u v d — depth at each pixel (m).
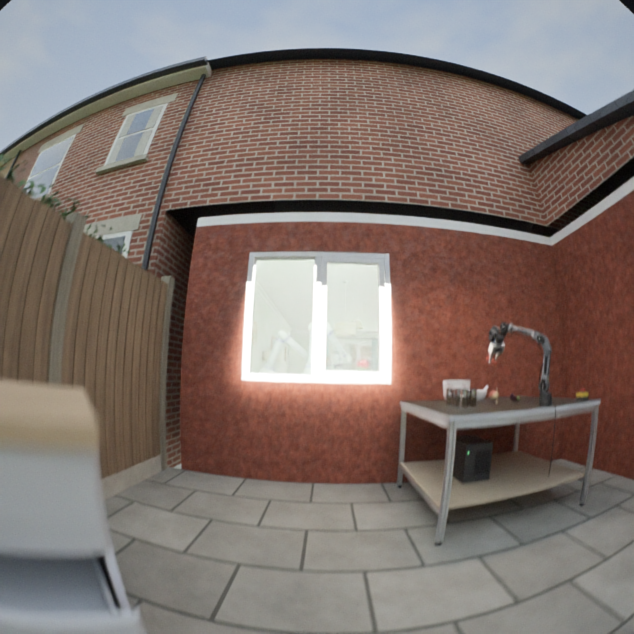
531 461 1.917
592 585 0.544
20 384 0.556
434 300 2.673
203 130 3.012
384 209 9.226
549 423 2.453
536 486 1.407
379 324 2.690
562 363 2.530
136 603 0.700
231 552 1.270
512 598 0.715
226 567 1.123
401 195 2.778
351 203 9.153
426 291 2.687
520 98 3.010
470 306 2.653
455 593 0.866
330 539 1.487
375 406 2.568
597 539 0.848
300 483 2.474
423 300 2.677
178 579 0.947
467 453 1.735
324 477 2.498
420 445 2.502
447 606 0.791
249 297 2.744
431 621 0.719
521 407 1.527
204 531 1.455
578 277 2.299
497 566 0.986
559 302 2.619
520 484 1.504
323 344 2.658
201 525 1.524
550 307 2.617
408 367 2.602
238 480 2.441
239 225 2.845
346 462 2.510
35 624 0.098
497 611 0.669
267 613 0.819
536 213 2.716
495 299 2.652
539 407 1.434
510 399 2.114
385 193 2.785
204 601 0.835
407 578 1.048
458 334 2.622
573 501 1.393
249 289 2.755
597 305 2.032
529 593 0.703
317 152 2.884
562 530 1.097
